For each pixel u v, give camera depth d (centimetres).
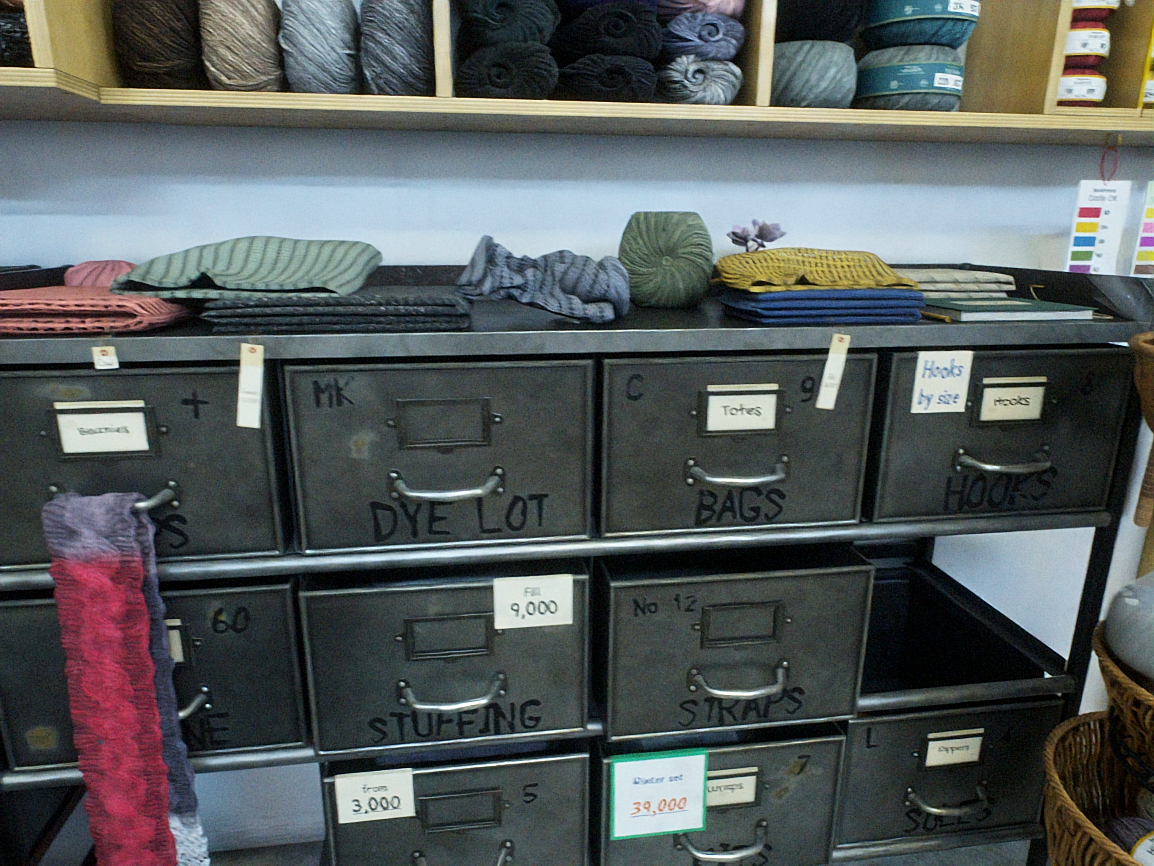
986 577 149.9
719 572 133.7
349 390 82.0
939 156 125.6
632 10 96.5
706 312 103.2
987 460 96.4
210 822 139.0
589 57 98.3
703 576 89.8
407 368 81.9
